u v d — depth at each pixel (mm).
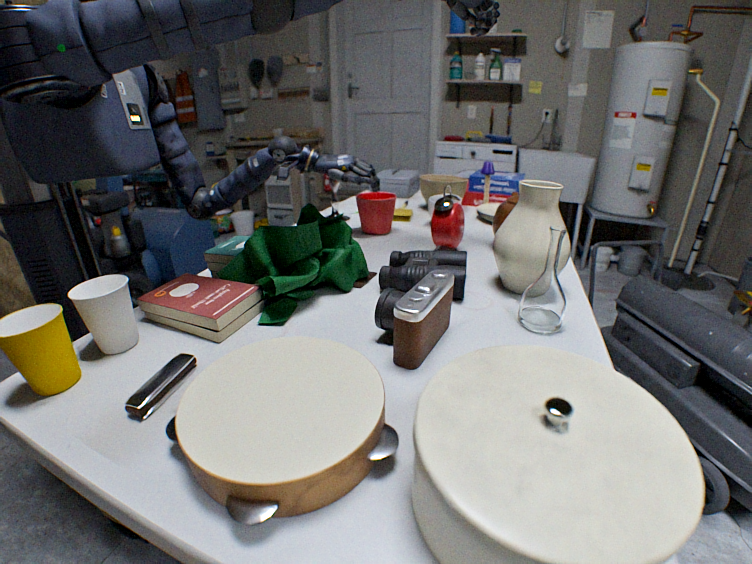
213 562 216
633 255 2422
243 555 221
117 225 1796
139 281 1796
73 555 764
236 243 679
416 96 3152
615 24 2288
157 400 351
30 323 362
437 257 641
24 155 465
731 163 2373
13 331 345
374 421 287
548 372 278
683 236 2724
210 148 3854
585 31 2378
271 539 234
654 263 2382
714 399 953
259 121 3645
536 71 2625
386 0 2845
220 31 426
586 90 2553
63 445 294
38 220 553
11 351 313
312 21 3019
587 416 231
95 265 708
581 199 2418
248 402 303
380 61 3114
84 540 803
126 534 750
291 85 3359
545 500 176
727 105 2232
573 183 2388
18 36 319
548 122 2756
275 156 801
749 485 764
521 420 231
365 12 2957
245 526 241
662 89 1926
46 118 450
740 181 2359
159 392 354
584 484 183
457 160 2602
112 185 1811
